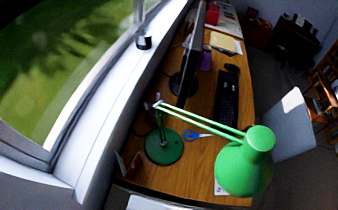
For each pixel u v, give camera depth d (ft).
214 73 3.000
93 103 1.412
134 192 1.770
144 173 1.842
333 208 3.072
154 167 1.901
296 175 4.166
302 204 3.477
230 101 2.573
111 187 1.764
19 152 0.627
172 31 3.363
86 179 1.016
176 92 2.580
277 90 6.578
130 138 2.090
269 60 8.055
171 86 2.644
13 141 0.589
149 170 1.872
